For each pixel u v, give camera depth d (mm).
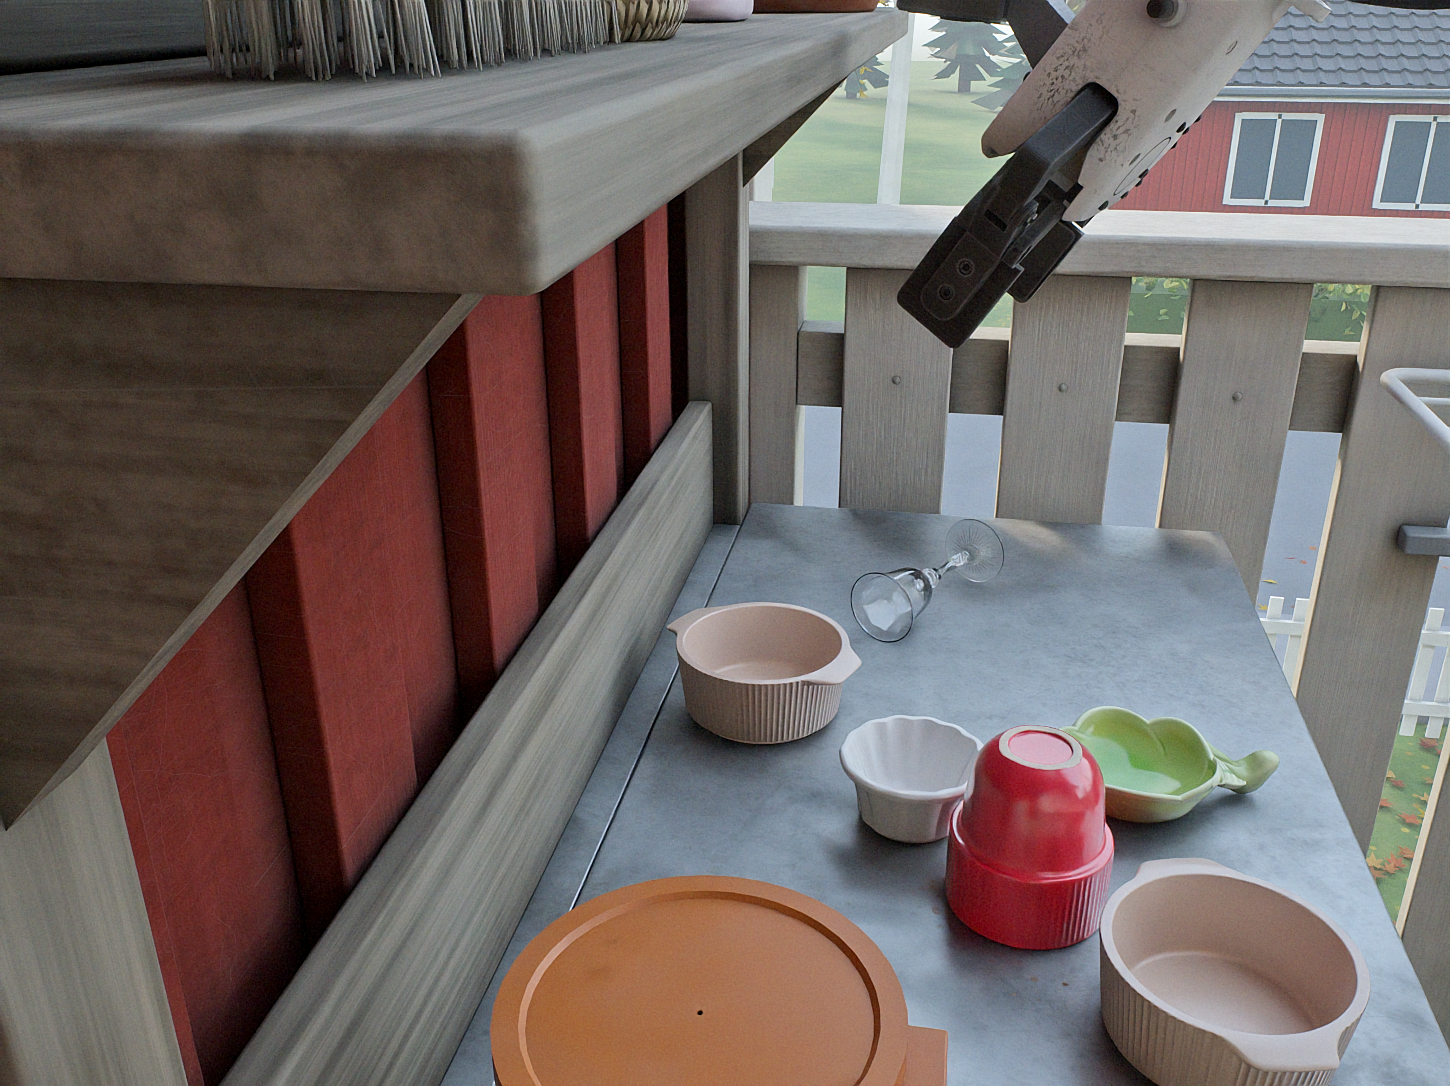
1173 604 950
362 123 158
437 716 629
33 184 161
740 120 281
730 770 752
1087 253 1030
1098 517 1139
